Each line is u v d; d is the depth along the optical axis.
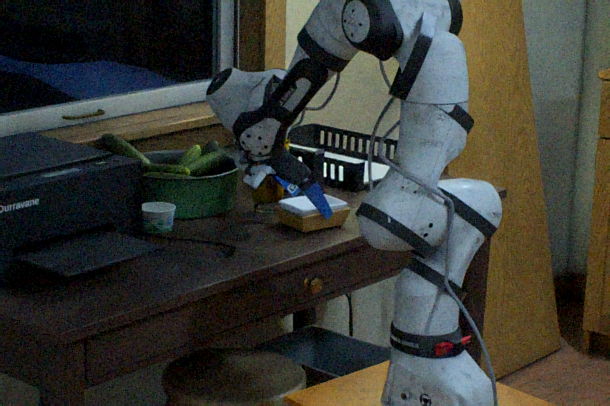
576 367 4.127
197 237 2.736
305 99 2.478
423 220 2.272
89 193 2.529
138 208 2.629
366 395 2.447
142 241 2.529
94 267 2.381
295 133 3.433
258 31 3.350
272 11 3.348
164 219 2.754
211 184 2.856
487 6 4.004
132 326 2.388
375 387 2.483
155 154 3.048
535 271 4.166
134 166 2.601
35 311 2.308
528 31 4.269
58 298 2.372
